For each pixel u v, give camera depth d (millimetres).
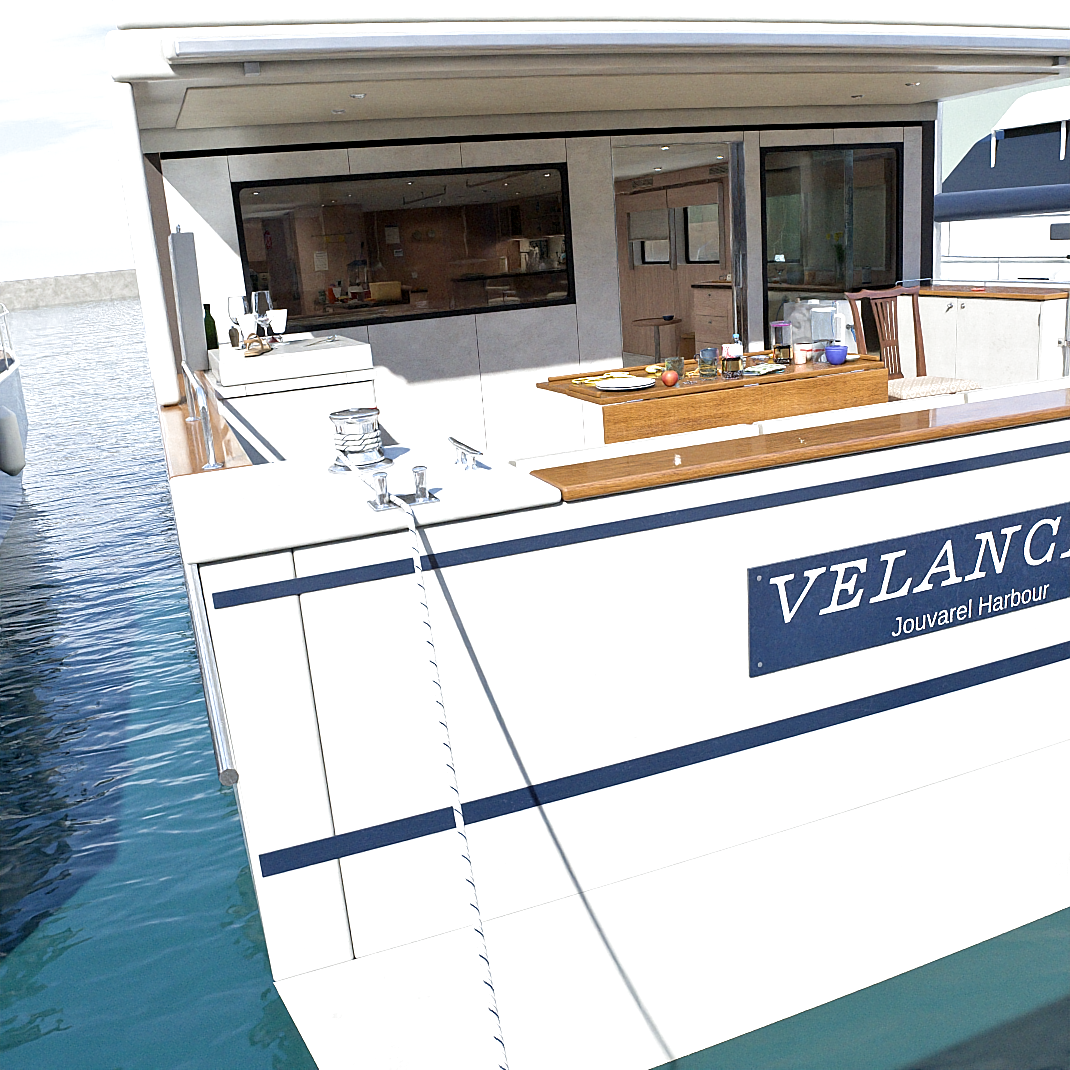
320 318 8545
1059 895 3374
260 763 2268
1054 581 2995
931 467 2731
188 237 4424
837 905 3005
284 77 4203
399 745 2377
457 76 4561
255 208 10590
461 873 2519
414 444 3018
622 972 2775
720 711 2680
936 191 11816
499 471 2571
